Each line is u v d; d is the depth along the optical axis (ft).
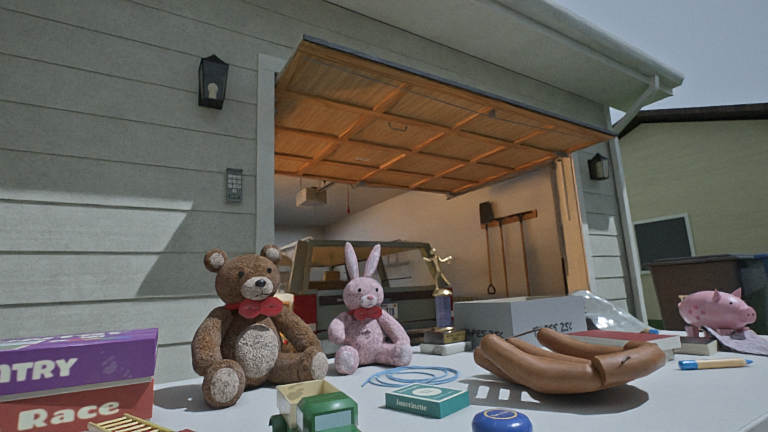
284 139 9.938
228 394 1.858
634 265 12.455
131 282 5.540
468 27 9.256
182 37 6.508
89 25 5.818
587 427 1.388
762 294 9.442
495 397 1.819
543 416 1.526
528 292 15.145
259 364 2.191
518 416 1.192
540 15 9.314
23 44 5.364
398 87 7.404
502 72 10.979
